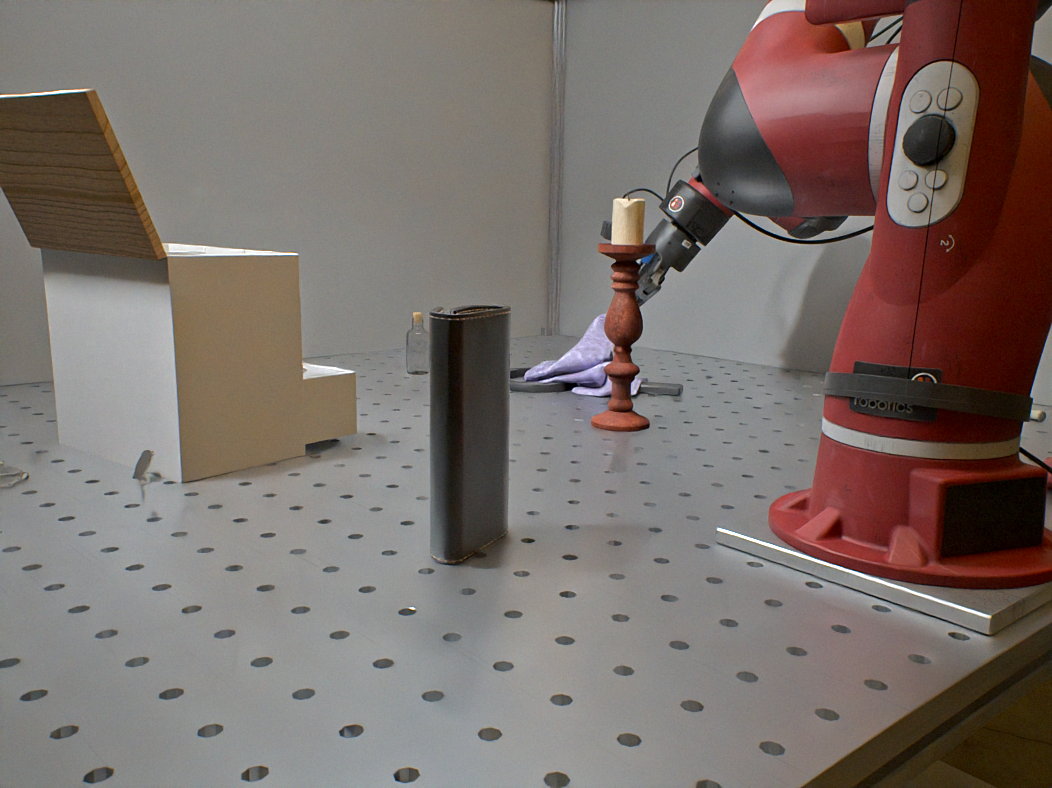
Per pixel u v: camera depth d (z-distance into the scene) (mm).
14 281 1378
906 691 545
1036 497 699
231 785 447
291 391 1001
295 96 1613
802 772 464
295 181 1633
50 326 1040
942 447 679
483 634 598
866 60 770
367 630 603
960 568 669
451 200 1859
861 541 709
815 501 756
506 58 1901
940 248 669
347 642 586
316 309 1695
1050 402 1363
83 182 885
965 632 624
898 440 688
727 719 507
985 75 655
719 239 1738
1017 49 657
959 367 671
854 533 714
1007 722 2115
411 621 616
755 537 747
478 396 713
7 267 1370
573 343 1954
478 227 1915
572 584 679
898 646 599
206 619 620
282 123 1604
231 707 514
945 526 671
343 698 521
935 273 671
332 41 1644
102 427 1001
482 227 1922
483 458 730
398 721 498
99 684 540
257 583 677
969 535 681
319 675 546
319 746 477
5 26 1333
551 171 2020
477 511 730
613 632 604
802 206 825
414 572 698
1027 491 695
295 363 1000
